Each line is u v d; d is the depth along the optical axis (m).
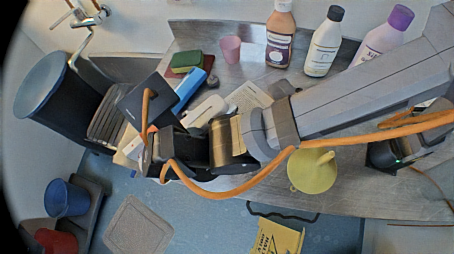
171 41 0.684
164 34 0.653
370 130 0.465
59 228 1.047
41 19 0.588
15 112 0.605
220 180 0.431
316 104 0.147
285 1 0.367
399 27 0.312
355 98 0.127
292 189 0.416
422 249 0.551
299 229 1.152
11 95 0.689
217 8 0.520
